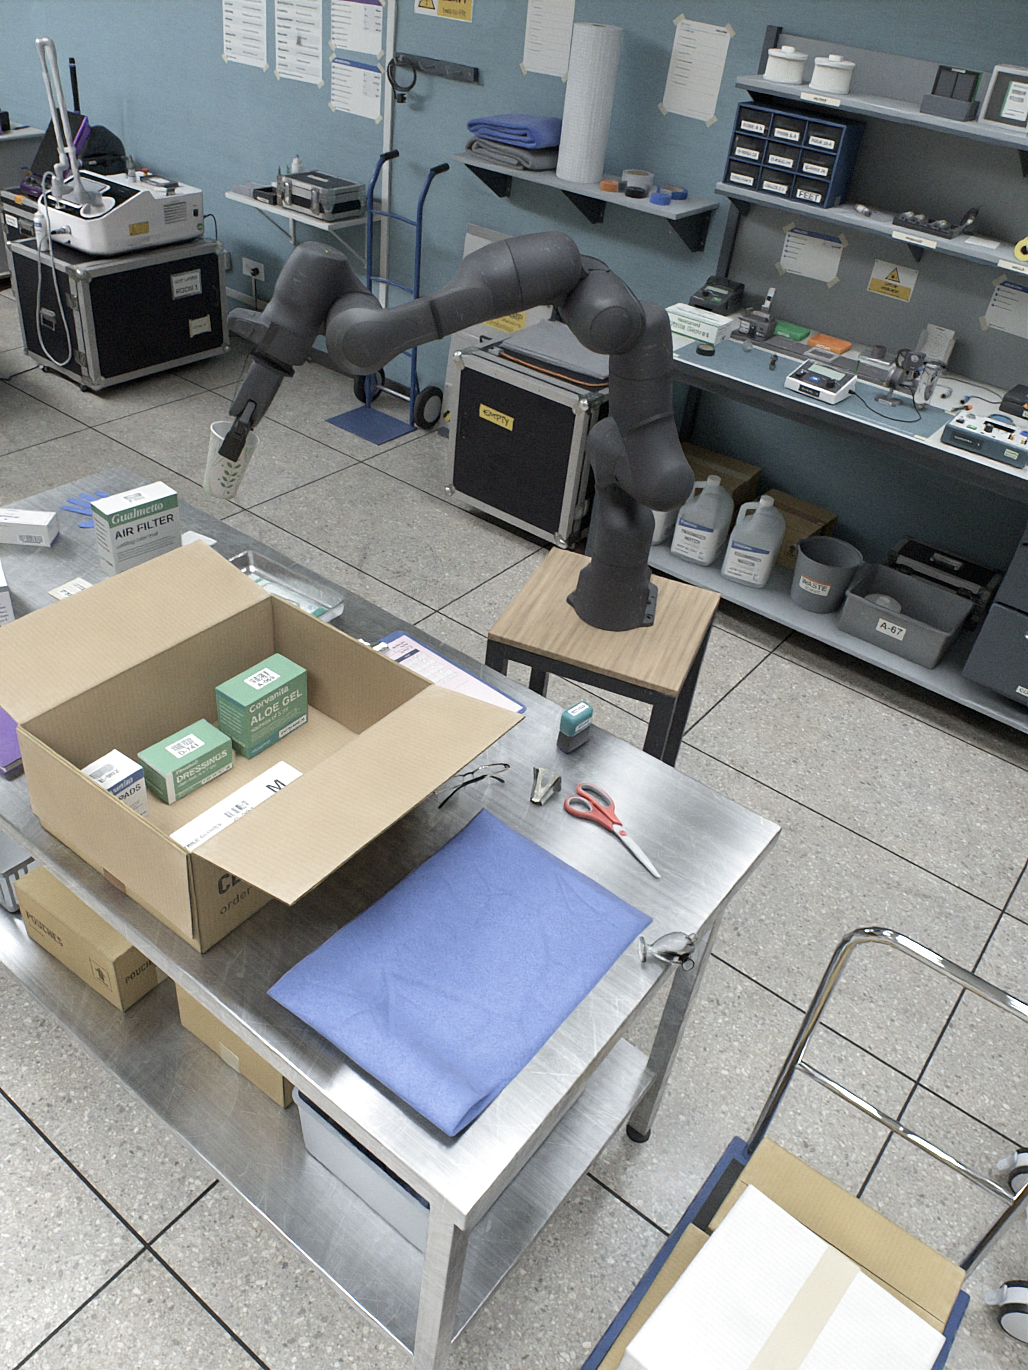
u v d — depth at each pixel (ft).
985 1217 6.870
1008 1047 7.977
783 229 11.848
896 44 10.418
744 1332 4.277
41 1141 6.706
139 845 4.301
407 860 4.991
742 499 13.048
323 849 4.039
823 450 12.832
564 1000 4.433
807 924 8.784
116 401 15.757
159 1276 6.126
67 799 4.554
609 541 6.496
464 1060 4.157
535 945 4.647
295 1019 4.255
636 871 5.075
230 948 4.501
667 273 13.093
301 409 16.165
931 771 10.550
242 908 4.556
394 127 14.676
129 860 4.428
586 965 4.587
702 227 12.539
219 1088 6.291
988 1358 6.166
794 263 11.941
